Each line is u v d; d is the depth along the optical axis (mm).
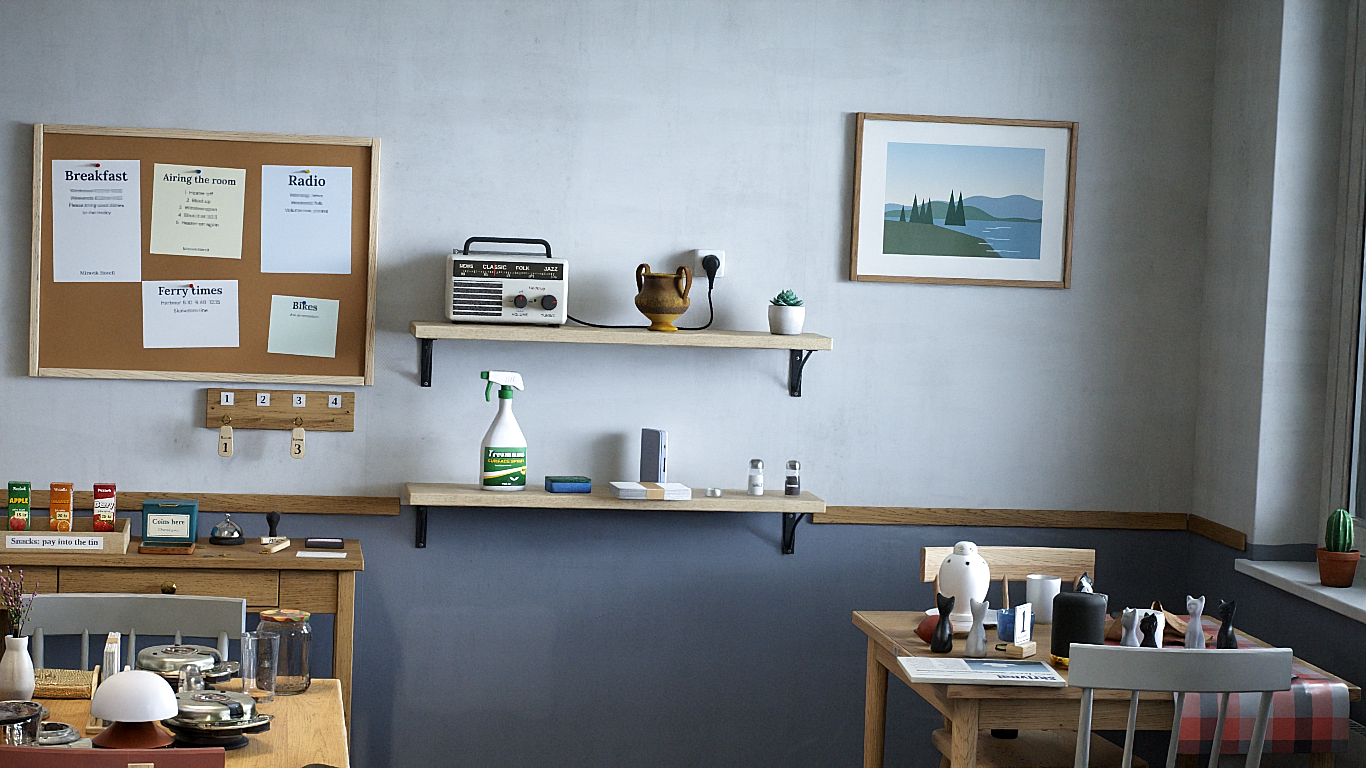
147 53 5660
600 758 5943
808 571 5986
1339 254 5676
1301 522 5744
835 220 5931
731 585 5960
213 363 5723
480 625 5875
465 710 5885
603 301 5861
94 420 5703
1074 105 6000
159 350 5702
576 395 5868
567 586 5900
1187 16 6026
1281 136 5666
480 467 5720
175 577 5429
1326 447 5717
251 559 5432
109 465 5716
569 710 5923
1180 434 6103
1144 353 6073
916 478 6010
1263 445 5716
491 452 5701
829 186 5923
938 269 5968
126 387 5709
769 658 5988
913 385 5991
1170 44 6025
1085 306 6042
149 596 4620
